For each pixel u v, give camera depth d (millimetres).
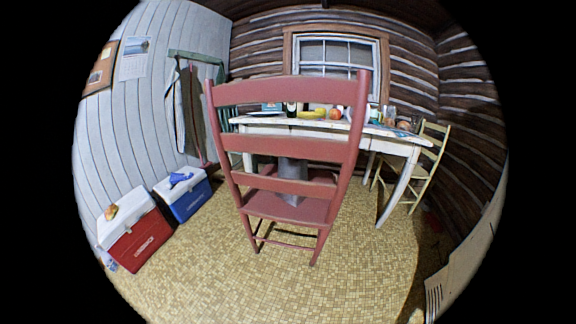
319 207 470
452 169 600
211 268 484
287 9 857
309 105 1076
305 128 655
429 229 586
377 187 1276
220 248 630
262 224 866
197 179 908
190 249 555
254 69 1326
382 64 874
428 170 1026
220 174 1493
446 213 572
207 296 311
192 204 843
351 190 1255
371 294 334
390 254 539
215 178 1295
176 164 970
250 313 286
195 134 1129
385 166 1336
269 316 284
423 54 600
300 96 221
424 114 921
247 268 539
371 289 363
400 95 965
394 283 339
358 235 746
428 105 850
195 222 778
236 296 364
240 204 445
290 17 908
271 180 347
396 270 415
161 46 423
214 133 298
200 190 941
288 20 943
